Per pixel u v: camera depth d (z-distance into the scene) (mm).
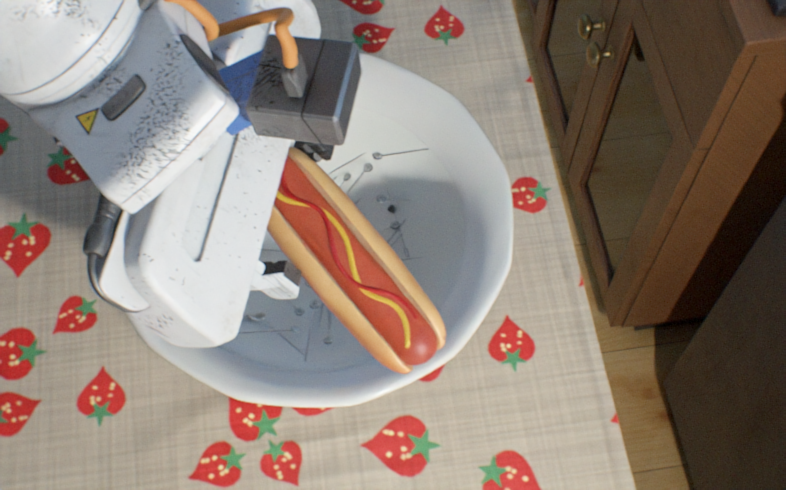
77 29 431
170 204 492
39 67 436
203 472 675
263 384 612
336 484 671
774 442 1221
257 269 551
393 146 731
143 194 438
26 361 710
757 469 1280
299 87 463
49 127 452
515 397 699
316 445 683
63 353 713
